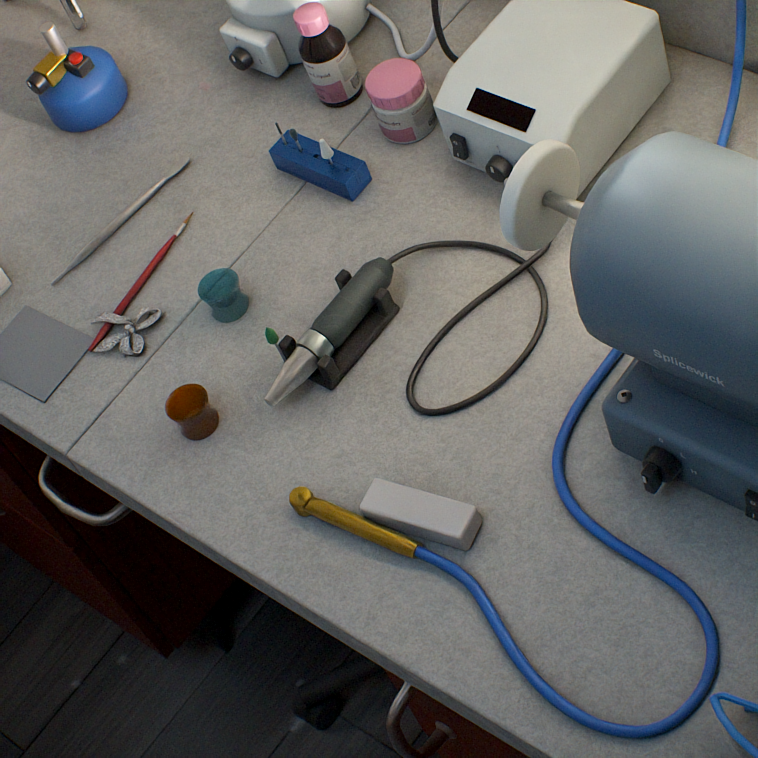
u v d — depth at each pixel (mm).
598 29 1338
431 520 1174
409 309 1323
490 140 1338
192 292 1394
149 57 1594
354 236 1385
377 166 1427
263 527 1233
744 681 1064
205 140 1502
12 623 2339
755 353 992
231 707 2170
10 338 1414
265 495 1250
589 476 1188
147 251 1436
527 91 1315
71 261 1445
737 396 1032
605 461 1193
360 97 1484
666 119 1376
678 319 1021
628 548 1136
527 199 1134
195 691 2201
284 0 1470
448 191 1389
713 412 1123
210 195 1458
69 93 1519
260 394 1310
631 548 1136
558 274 1306
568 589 1138
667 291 1021
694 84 1392
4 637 2327
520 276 1315
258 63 1513
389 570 1184
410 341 1304
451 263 1341
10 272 1465
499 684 1108
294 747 2112
